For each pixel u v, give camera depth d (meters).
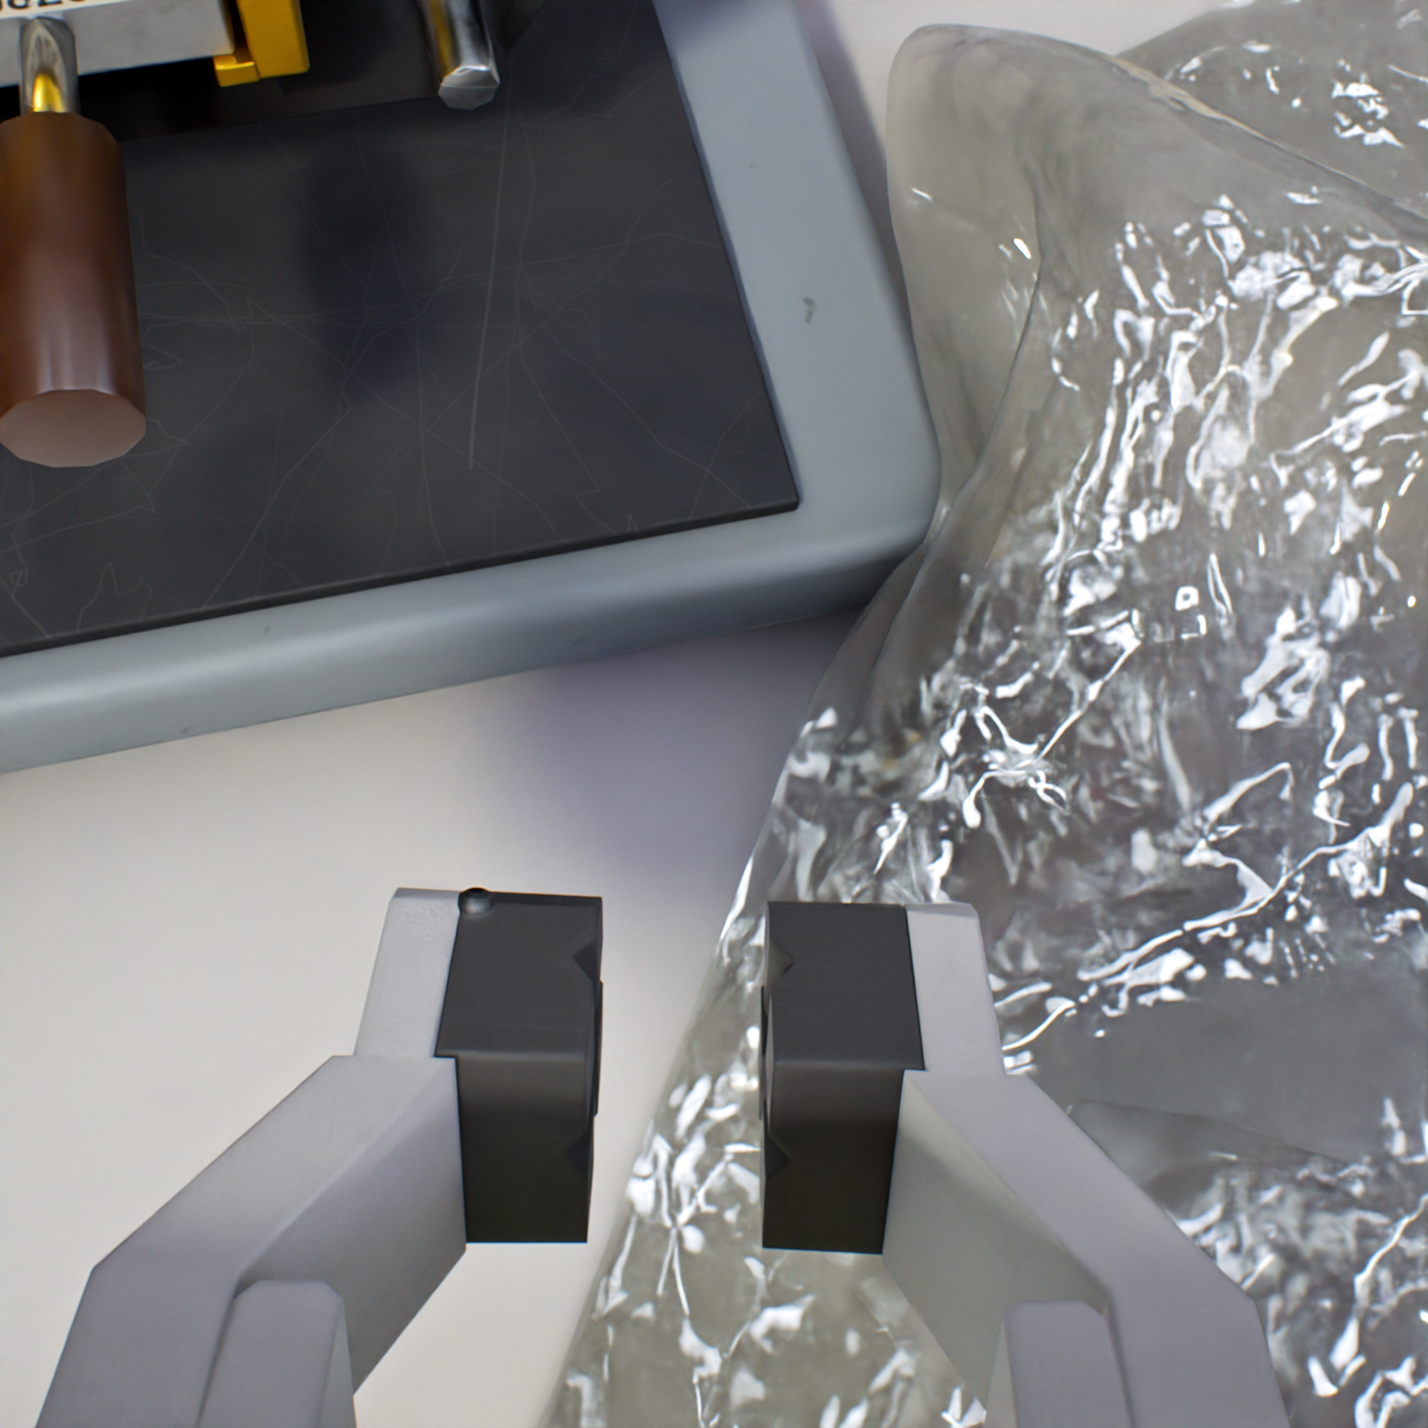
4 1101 0.275
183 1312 0.093
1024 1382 0.091
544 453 0.297
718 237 0.320
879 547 0.297
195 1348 0.091
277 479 0.292
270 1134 0.104
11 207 0.226
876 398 0.309
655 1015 0.286
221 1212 0.099
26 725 0.278
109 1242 0.266
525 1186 0.117
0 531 0.285
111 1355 0.091
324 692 0.292
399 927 0.120
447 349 0.306
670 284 0.314
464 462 0.295
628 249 0.318
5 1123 0.274
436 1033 0.112
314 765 0.304
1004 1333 0.094
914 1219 0.114
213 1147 0.273
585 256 0.317
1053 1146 0.105
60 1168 0.271
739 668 0.316
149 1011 0.283
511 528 0.289
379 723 0.308
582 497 0.293
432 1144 0.111
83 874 0.293
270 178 0.323
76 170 0.230
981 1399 0.112
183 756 0.304
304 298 0.310
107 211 0.230
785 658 0.317
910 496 0.300
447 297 0.311
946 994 0.116
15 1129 0.274
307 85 0.283
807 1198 0.117
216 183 0.322
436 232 0.318
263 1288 0.094
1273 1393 0.091
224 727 0.295
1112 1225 0.100
